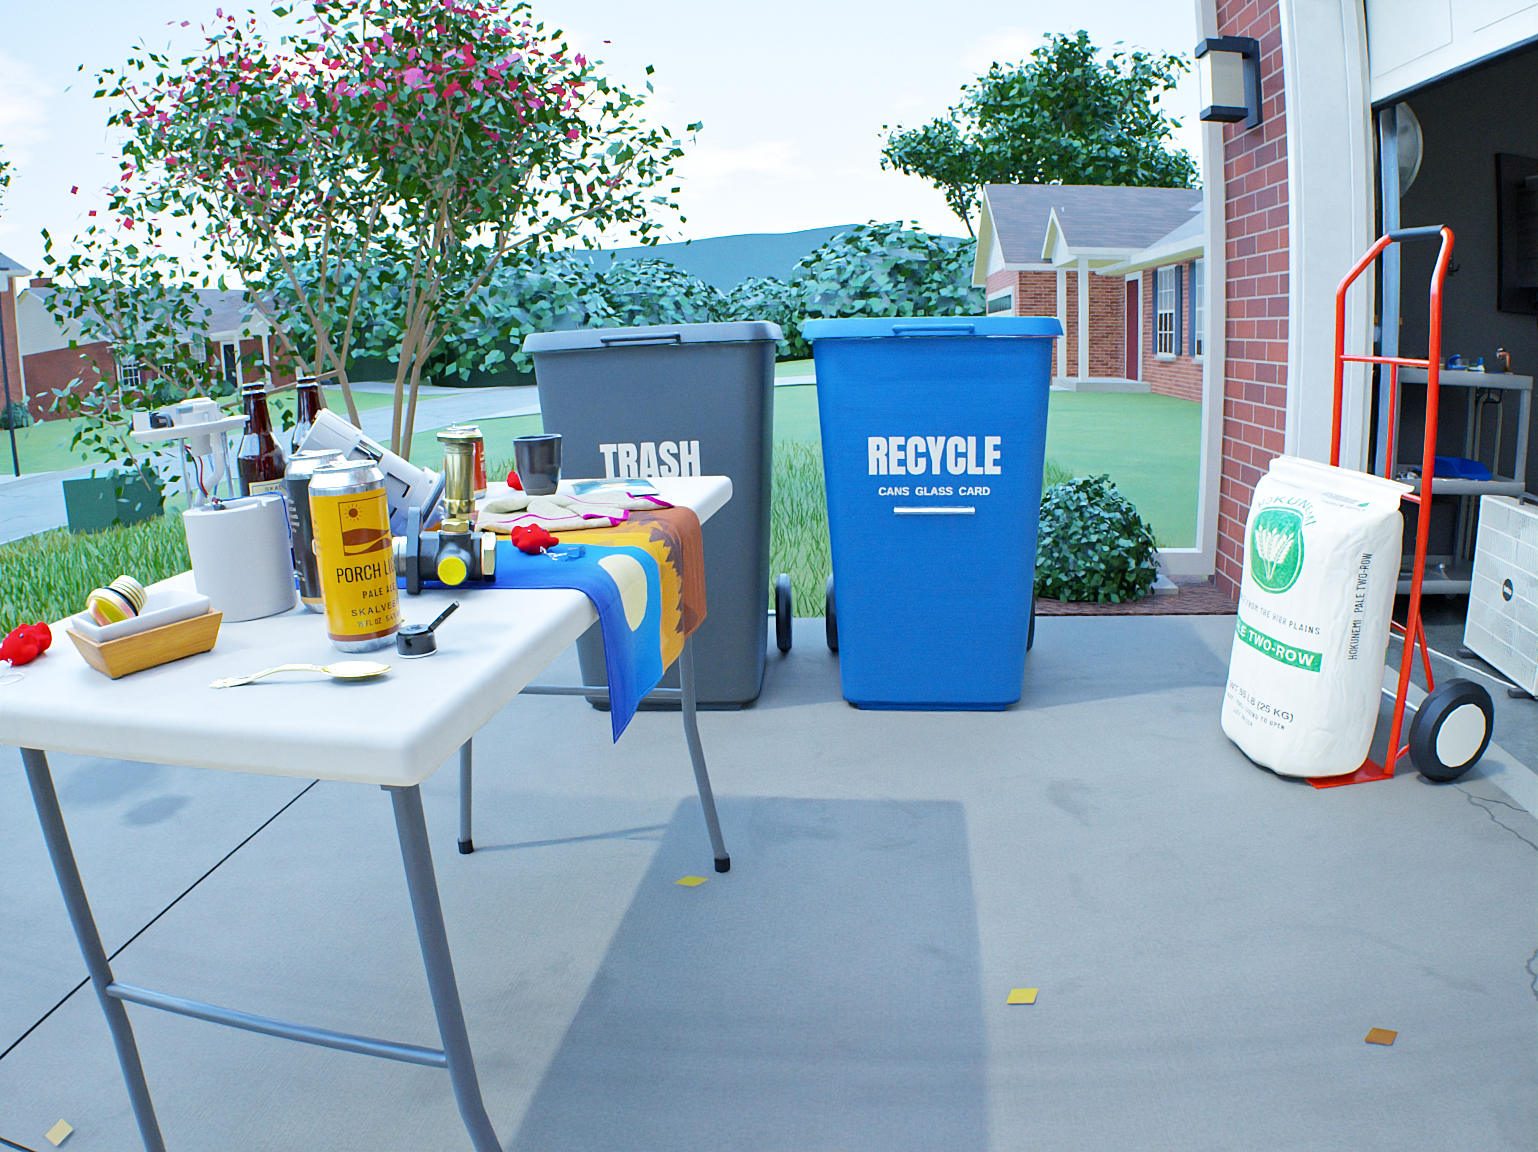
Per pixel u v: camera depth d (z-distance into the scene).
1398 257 2.759
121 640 0.735
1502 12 1.808
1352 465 2.888
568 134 5.155
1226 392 3.577
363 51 4.883
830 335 2.340
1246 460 3.397
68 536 9.009
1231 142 3.274
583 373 2.431
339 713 0.664
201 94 5.331
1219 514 3.718
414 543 0.979
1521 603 2.466
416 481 1.159
